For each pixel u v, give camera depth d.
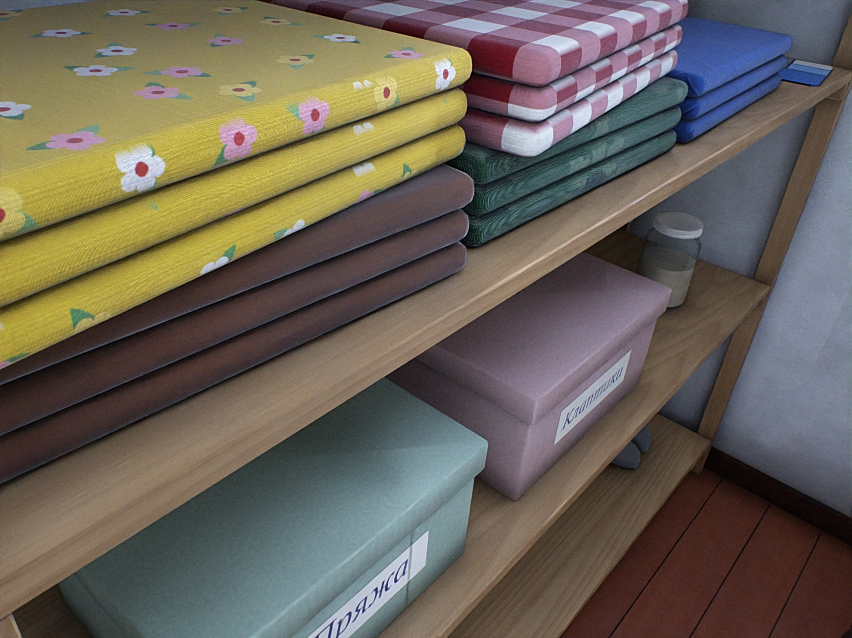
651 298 1.050
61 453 0.363
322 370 0.445
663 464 1.650
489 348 0.917
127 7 0.542
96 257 0.314
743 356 1.592
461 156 0.563
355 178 0.444
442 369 0.925
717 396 1.675
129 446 0.380
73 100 0.355
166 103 0.361
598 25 0.606
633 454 1.612
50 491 0.351
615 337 0.961
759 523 1.677
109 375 0.364
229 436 0.391
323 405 0.436
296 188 0.415
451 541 0.824
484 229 0.583
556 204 0.660
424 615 0.796
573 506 1.525
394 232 0.482
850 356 1.492
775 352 1.597
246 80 0.403
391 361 0.475
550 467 0.998
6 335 0.292
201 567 0.616
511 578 1.363
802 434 1.630
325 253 0.440
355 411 0.798
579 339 0.947
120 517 0.345
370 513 0.678
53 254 0.297
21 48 0.428
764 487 1.730
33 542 0.325
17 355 0.299
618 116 0.689
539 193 0.637
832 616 1.479
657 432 1.742
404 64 0.458
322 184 0.426
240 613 0.582
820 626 1.457
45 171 0.287
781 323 1.562
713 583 1.528
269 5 0.584
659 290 1.071
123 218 0.320
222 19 0.529
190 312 0.395
